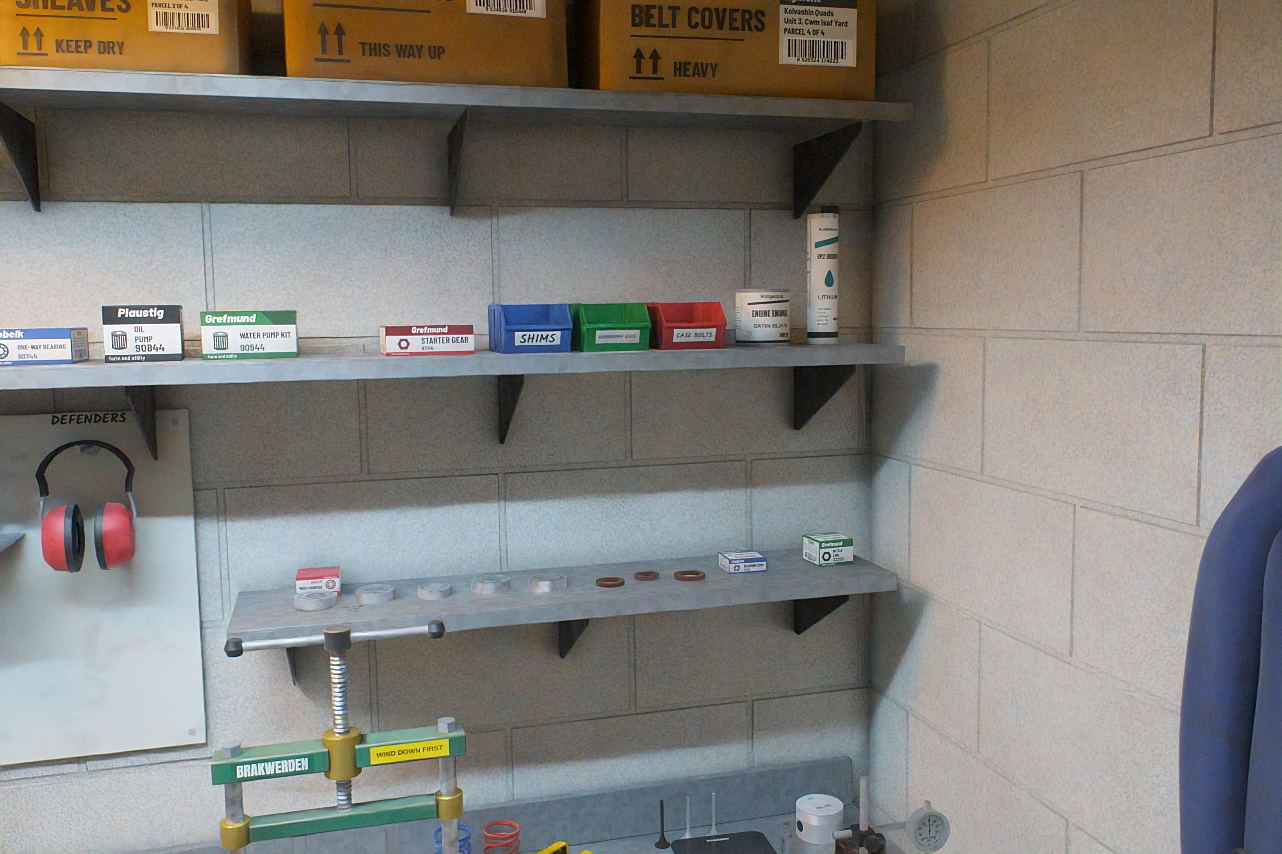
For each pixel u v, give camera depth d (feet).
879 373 6.727
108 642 5.715
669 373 6.461
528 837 6.414
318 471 5.967
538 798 6.447
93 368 4.842
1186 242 4.293
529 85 5.299
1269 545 3.502
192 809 5.942
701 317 6.148
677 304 6.262
